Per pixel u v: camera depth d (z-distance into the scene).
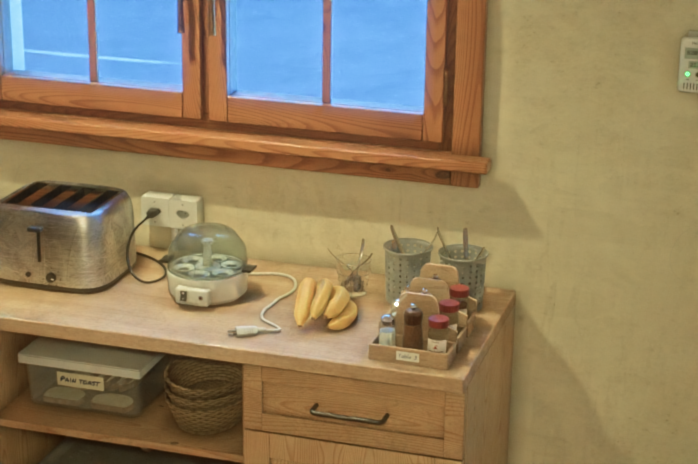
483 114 3.874
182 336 3.688
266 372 3.654
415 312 3.539
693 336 3.894
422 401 3.564
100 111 4.151
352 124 3.939
